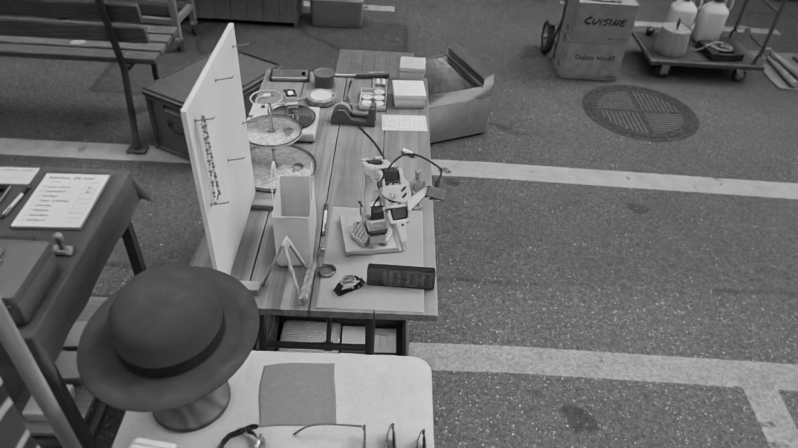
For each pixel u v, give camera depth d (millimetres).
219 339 1085
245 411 1227
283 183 1574
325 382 1289
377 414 1240
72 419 1554
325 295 1471
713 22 4112
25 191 1653
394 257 1585
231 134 1438
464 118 3311
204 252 1560
